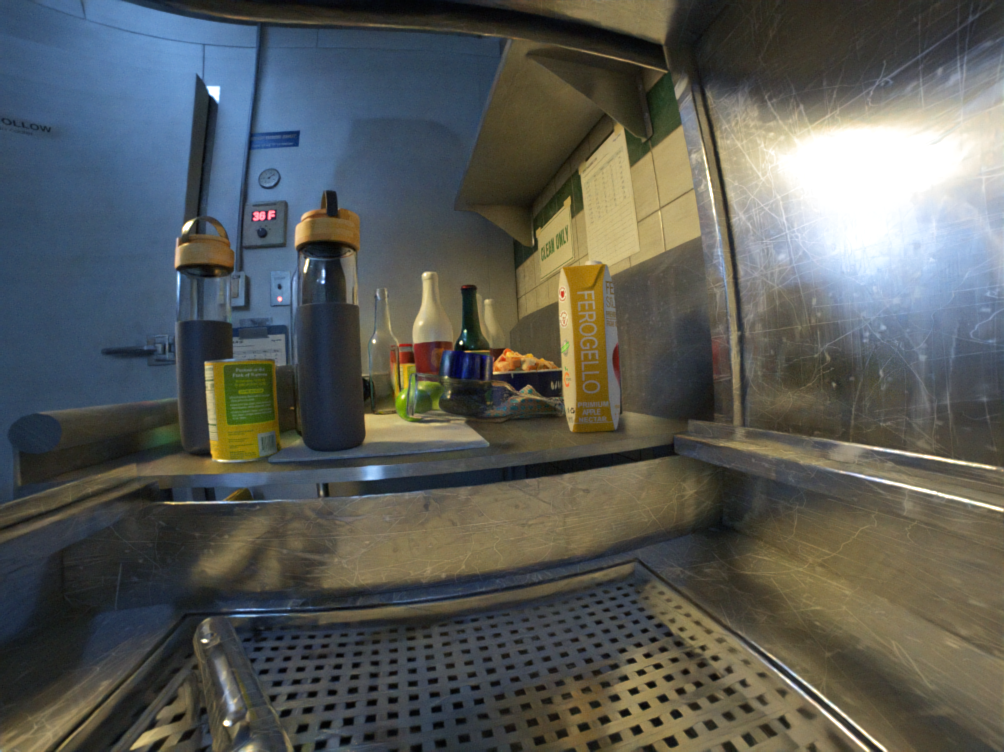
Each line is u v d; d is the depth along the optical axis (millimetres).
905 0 213
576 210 902
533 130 782
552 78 609
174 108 1048
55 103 974
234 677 136
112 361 1005
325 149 1269
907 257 214
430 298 799
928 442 209
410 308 1339
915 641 197
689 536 389
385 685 227
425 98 1355
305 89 1247
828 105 251
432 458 356
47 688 203
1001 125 181
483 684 229
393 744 179
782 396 331
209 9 285
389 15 325
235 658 148
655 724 297
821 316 284
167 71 1042
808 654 193
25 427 261
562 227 986
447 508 334
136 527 269
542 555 354
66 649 228
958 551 197
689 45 381
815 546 284
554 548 357
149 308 1037
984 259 185
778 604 244
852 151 240
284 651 254
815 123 263
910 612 217
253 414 359
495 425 546
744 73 321
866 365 247
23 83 961
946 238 196
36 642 239
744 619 236
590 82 572
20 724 186
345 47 1280
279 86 1223
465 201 1149
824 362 284
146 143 1028
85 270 986
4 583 226
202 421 376
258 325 1214
